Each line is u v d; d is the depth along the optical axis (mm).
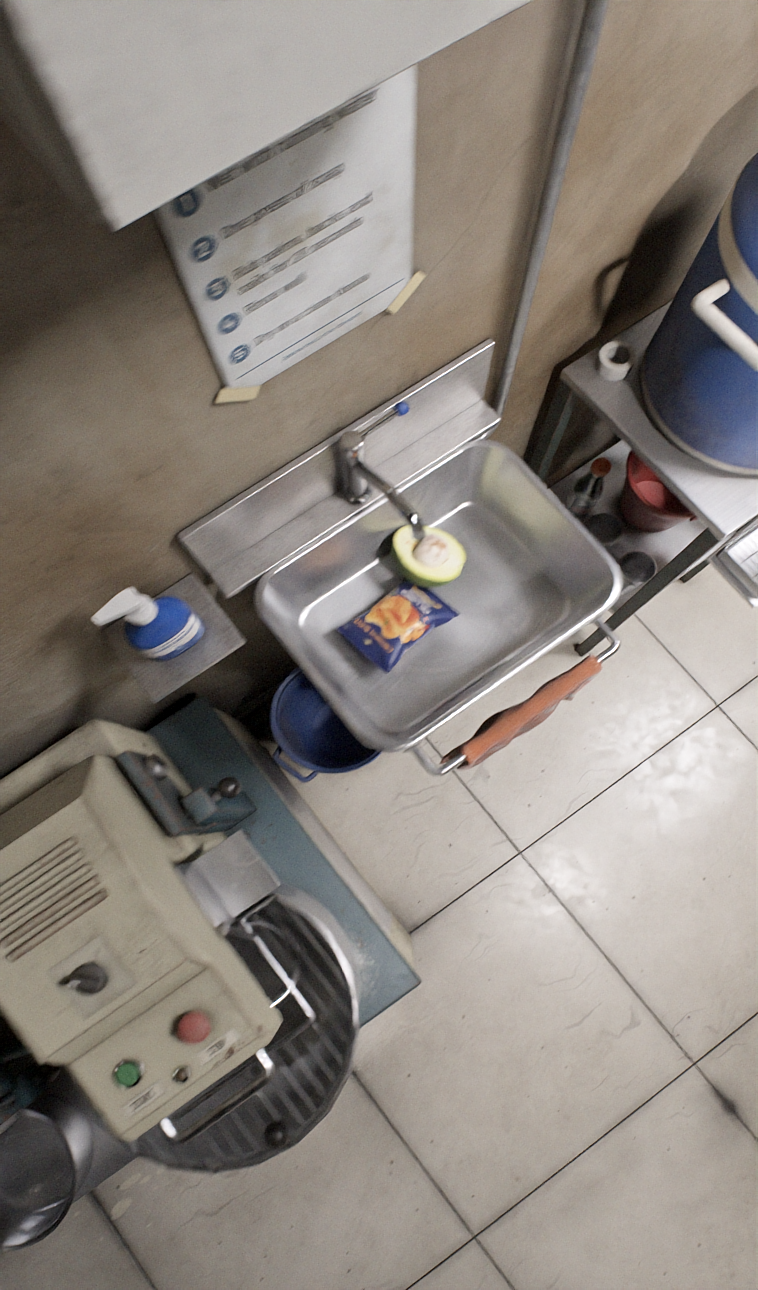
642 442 987
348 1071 889
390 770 1683
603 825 1648
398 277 642
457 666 1010
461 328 793
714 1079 1523
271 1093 1061
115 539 734
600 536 1458
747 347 717
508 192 639
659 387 937
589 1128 1506
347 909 1186
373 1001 1153
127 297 488
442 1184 1485
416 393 834
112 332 506
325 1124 1515
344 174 505
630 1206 1471
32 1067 1105
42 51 217
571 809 1657
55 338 480
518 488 968
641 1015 1555
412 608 980
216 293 528
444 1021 1558
